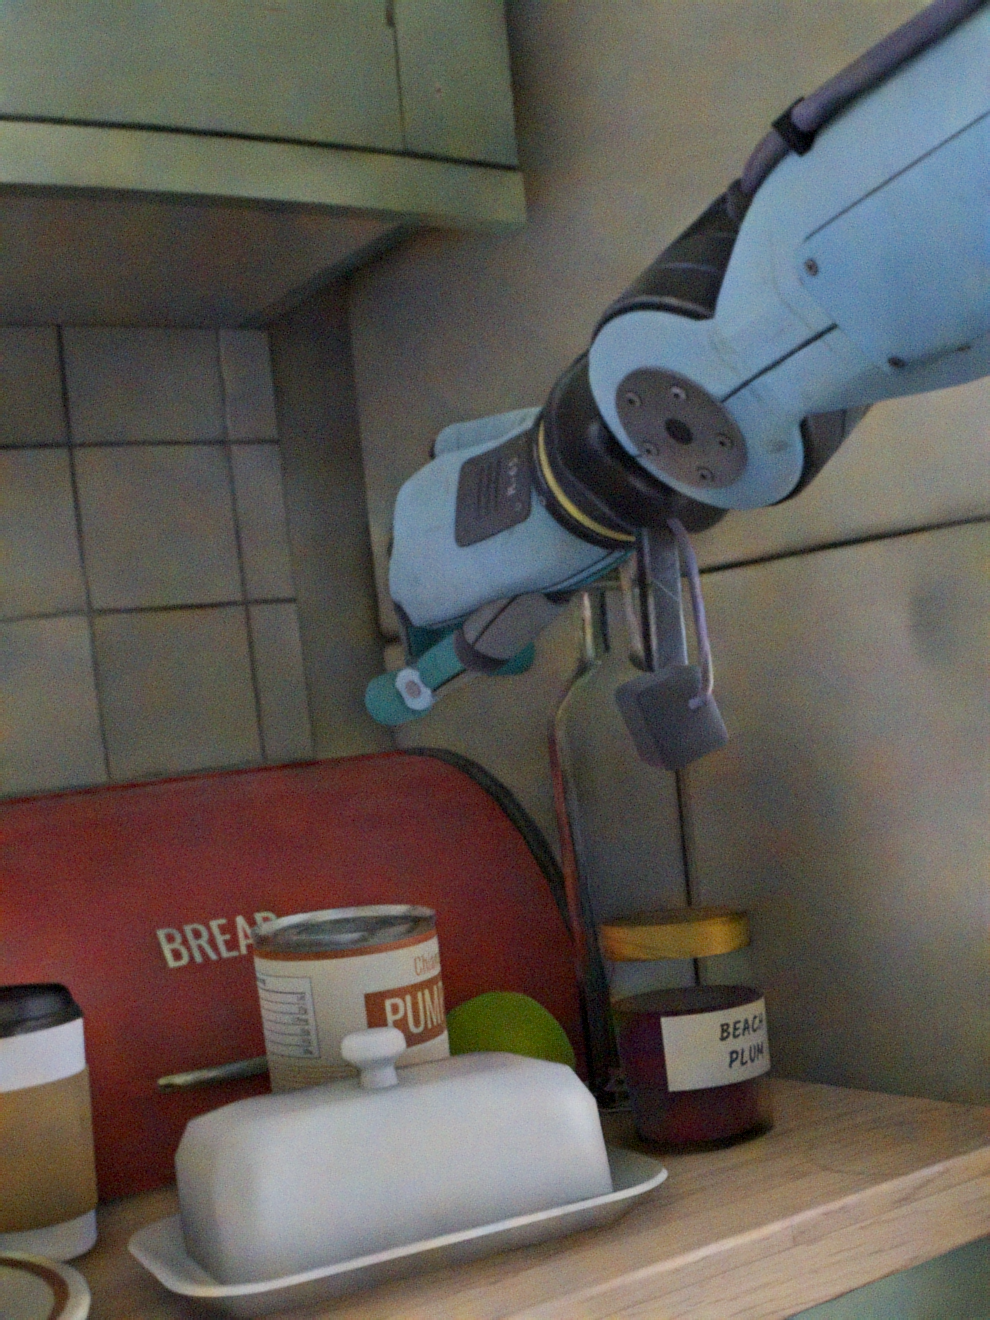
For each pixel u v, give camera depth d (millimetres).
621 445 460
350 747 1137
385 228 867
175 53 668
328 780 860
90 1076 691
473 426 563
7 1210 600
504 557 539
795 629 792
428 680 601
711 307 397
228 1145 539
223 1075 689
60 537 970
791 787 820
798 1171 658
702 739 472
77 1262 617
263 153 707
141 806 793
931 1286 679
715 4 727
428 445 986
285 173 716
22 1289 541
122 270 864
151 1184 711
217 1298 522
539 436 502
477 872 836
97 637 997
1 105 620
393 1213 560
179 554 1026
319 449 1089
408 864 818
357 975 642
